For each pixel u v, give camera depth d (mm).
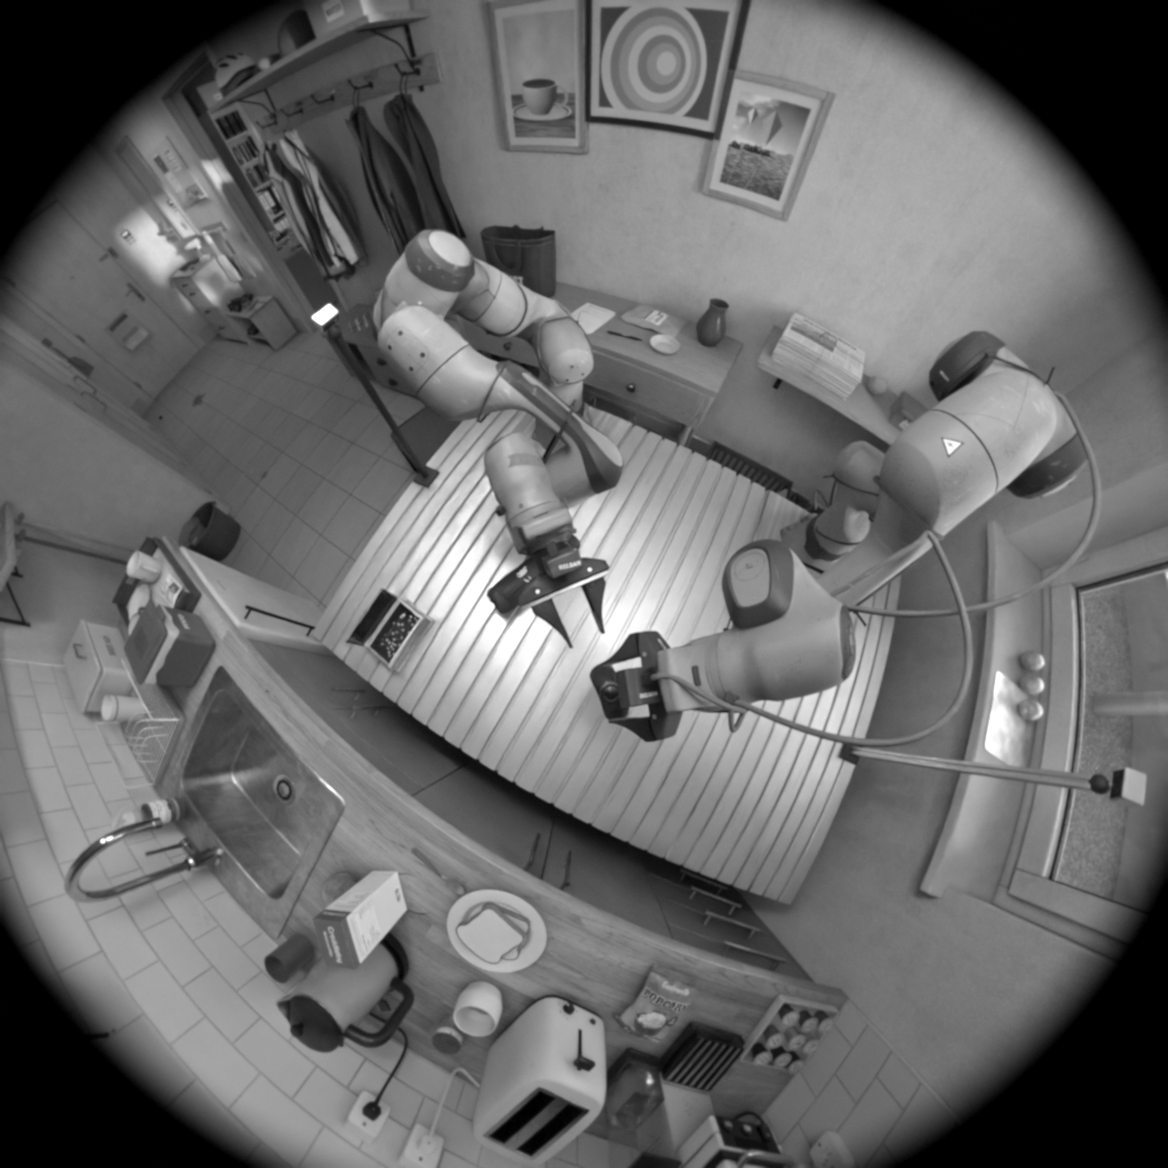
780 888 626
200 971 304
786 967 561
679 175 667
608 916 540
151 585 733
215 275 1819
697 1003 445
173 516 1489
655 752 755
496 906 515
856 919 550
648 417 1752
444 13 355
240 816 645
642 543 890
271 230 2434
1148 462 261
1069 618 472
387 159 793
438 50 453
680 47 351
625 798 716
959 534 845
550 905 530
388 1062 355
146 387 2322
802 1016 396
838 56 252
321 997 305
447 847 565
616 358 1094
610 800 715
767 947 649
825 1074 313
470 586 865
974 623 678
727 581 358
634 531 900
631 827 695
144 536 1346
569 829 1009
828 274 716
